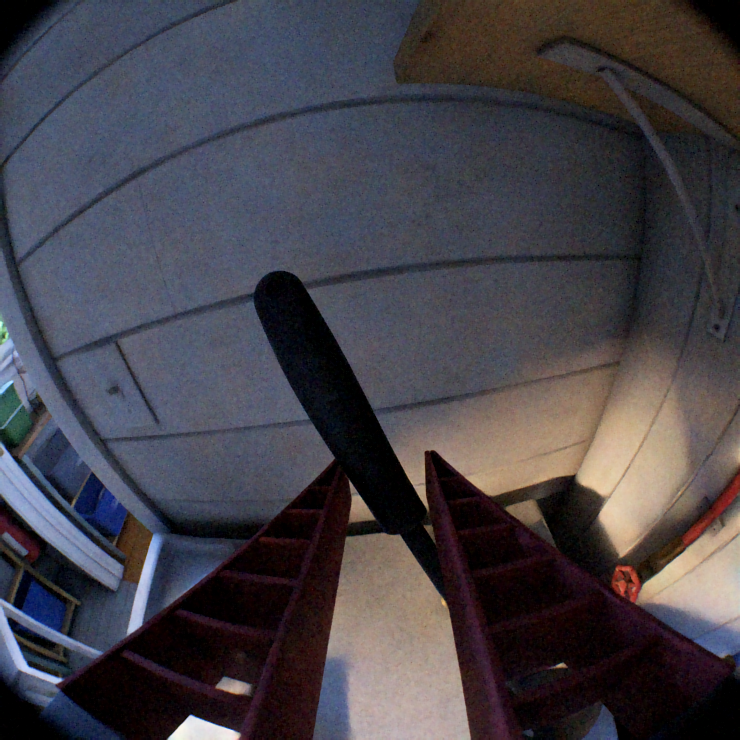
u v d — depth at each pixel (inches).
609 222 8.70
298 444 13.23
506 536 2.46
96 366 10.04
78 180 6.10
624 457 12.12
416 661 9.13
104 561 37.07
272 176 7.66
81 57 3.00
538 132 7.08
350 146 7.40
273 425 12.70
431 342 11.05
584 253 9.44
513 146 7.43
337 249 9.08
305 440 13.13
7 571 15.98
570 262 9.62
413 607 11.64
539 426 14.03
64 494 36.23
